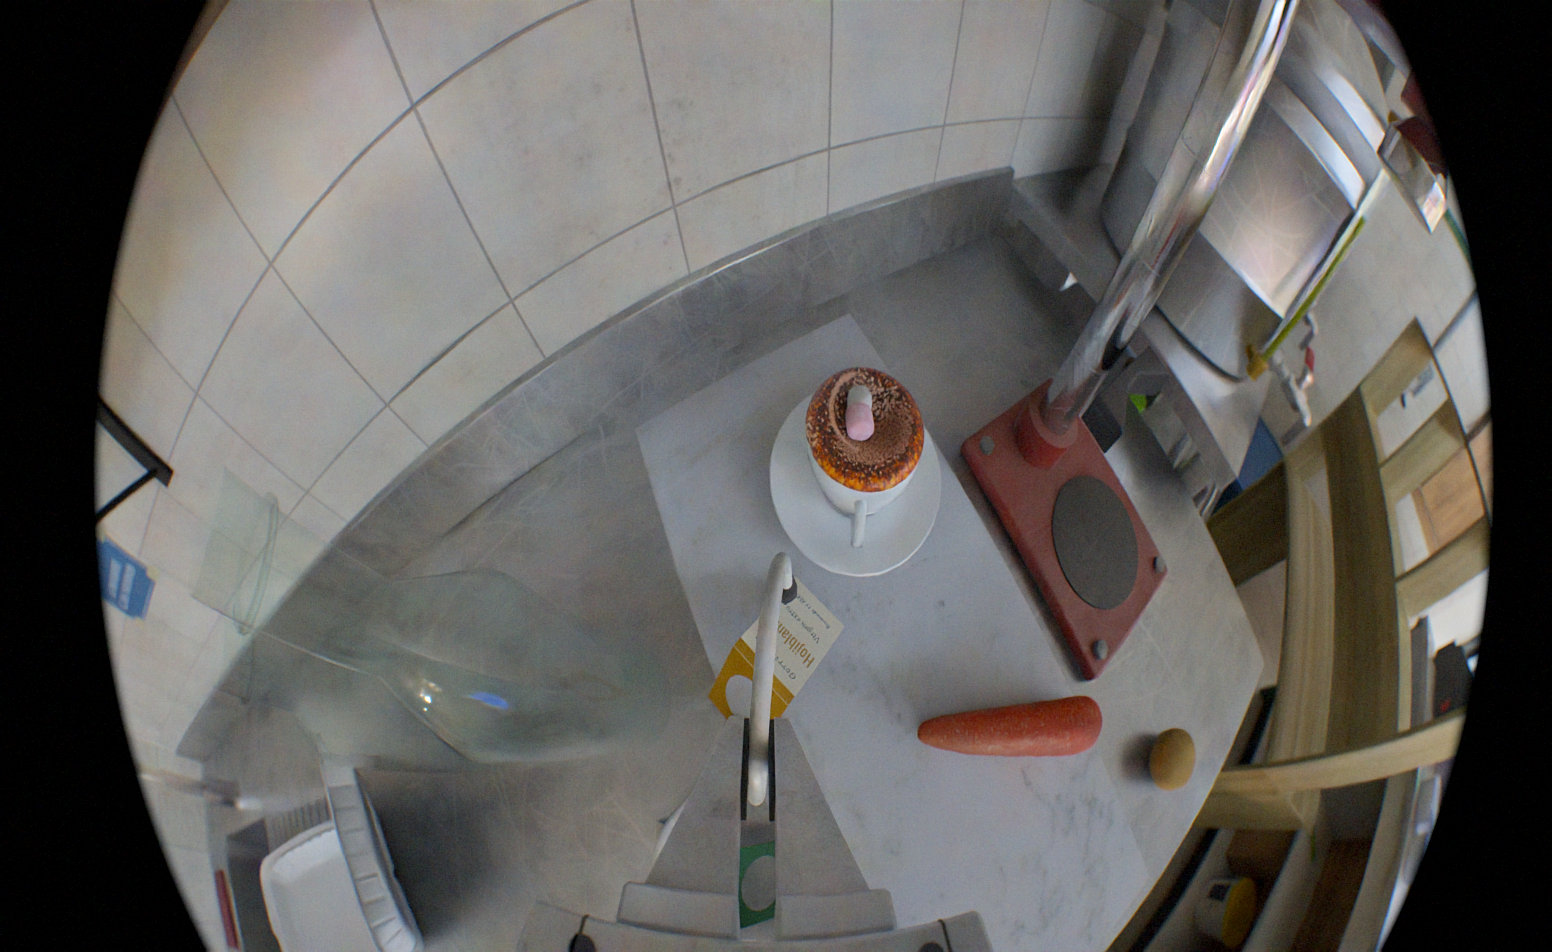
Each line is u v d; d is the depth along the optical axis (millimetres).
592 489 364
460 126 156
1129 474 350
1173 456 732
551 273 268
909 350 415
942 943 58
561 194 231
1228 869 573
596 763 269
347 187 122
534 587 326
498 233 220
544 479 370
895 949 58
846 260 413
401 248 175
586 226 260
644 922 69
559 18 150
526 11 135
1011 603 306
